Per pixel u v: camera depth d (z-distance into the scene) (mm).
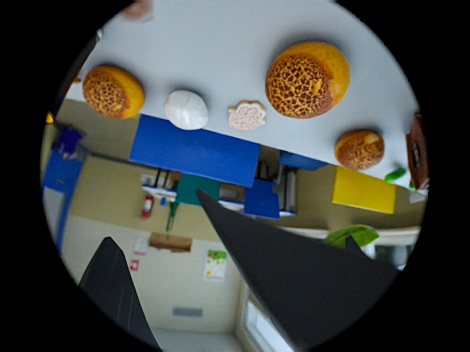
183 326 2850
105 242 67
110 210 3077
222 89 292
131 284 68
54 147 1980
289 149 464
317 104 200
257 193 1726
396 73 194
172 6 168
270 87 218
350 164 348
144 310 2754
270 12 166
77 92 330
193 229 3419
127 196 3237
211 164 517
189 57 237
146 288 2882
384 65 191
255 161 559
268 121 360
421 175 246
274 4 157
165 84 295
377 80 217
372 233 239
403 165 438
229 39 205
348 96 260
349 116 303
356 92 248
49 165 2090
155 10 172
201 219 3516
